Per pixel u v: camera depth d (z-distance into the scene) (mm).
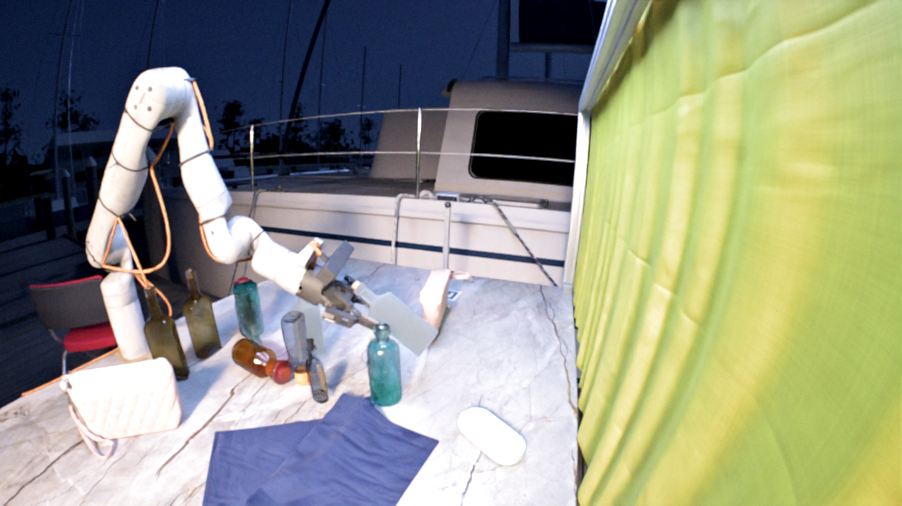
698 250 209
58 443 253
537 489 416
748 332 130
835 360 67
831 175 79
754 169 135
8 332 1124
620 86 545
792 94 94
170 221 3465
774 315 113
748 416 118
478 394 645
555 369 736
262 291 1063
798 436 75
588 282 836
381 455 470
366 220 2202
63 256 3125
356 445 478
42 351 1178
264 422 497
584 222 1121
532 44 4394
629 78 467
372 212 2149
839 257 74
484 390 658
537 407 606
